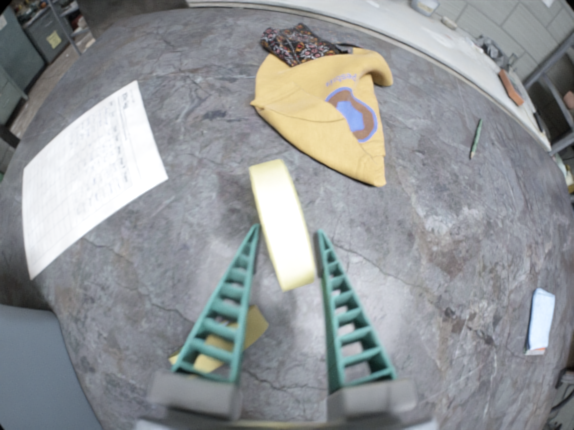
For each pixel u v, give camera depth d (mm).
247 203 232
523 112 436
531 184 308
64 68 1377
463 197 266
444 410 183
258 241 120
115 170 225
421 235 243
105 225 209
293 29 312
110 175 223
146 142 238
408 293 223
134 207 219
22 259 175
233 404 52
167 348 185
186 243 215
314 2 417
